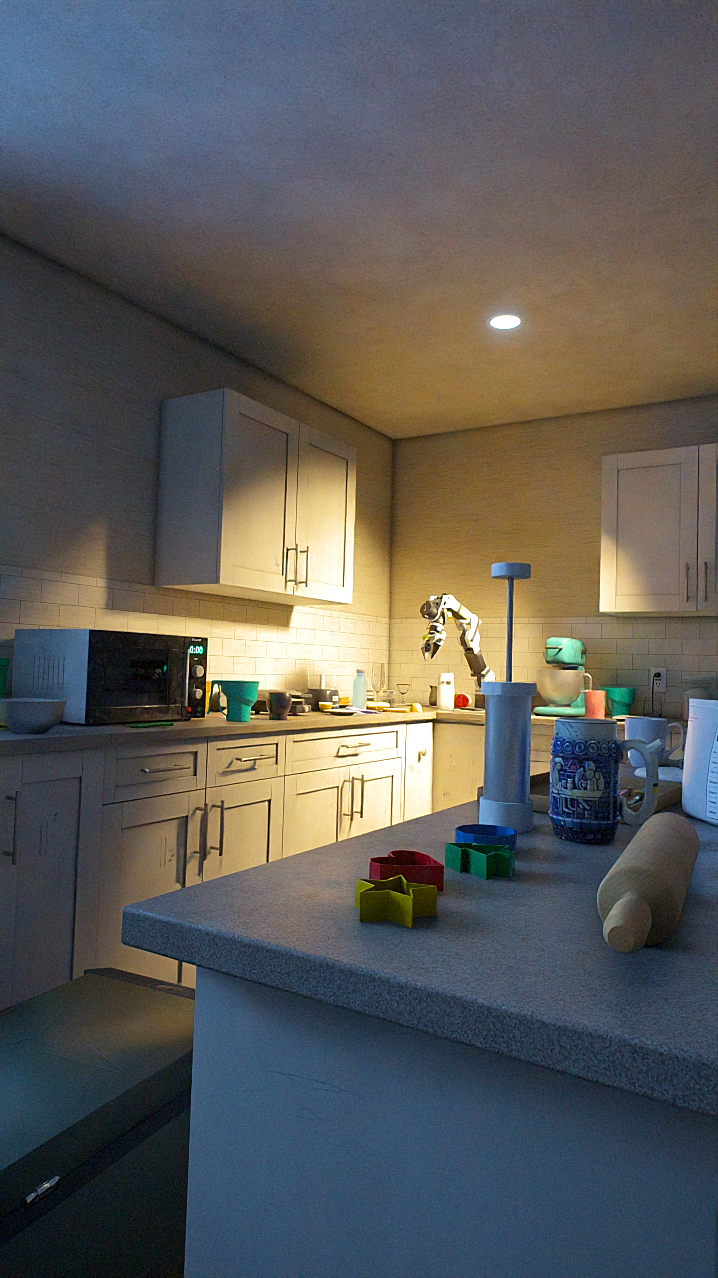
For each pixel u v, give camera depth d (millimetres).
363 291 2855
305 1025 578
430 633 3510
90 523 2832
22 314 2602
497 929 596
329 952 537
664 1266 445
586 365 3474
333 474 3560
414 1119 529
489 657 4293
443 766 3753
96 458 2854
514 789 962
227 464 2950
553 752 935
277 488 3217
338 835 3095
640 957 545
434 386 3787
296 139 2043
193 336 3271
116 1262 1220
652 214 2326
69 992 1602
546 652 3671
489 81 1823
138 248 2606
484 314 3009
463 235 2469
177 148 2094
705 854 872
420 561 4551
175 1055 1358
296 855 810
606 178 2165
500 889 706
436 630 3506
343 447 3615
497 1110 500
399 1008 495
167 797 2329
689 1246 439
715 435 3771
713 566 3436
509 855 748
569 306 2923
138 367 3021
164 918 603
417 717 3596
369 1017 551
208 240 2543
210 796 2483
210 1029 623
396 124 1976
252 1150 596
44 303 2672
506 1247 492
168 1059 1344
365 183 2220
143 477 3042
